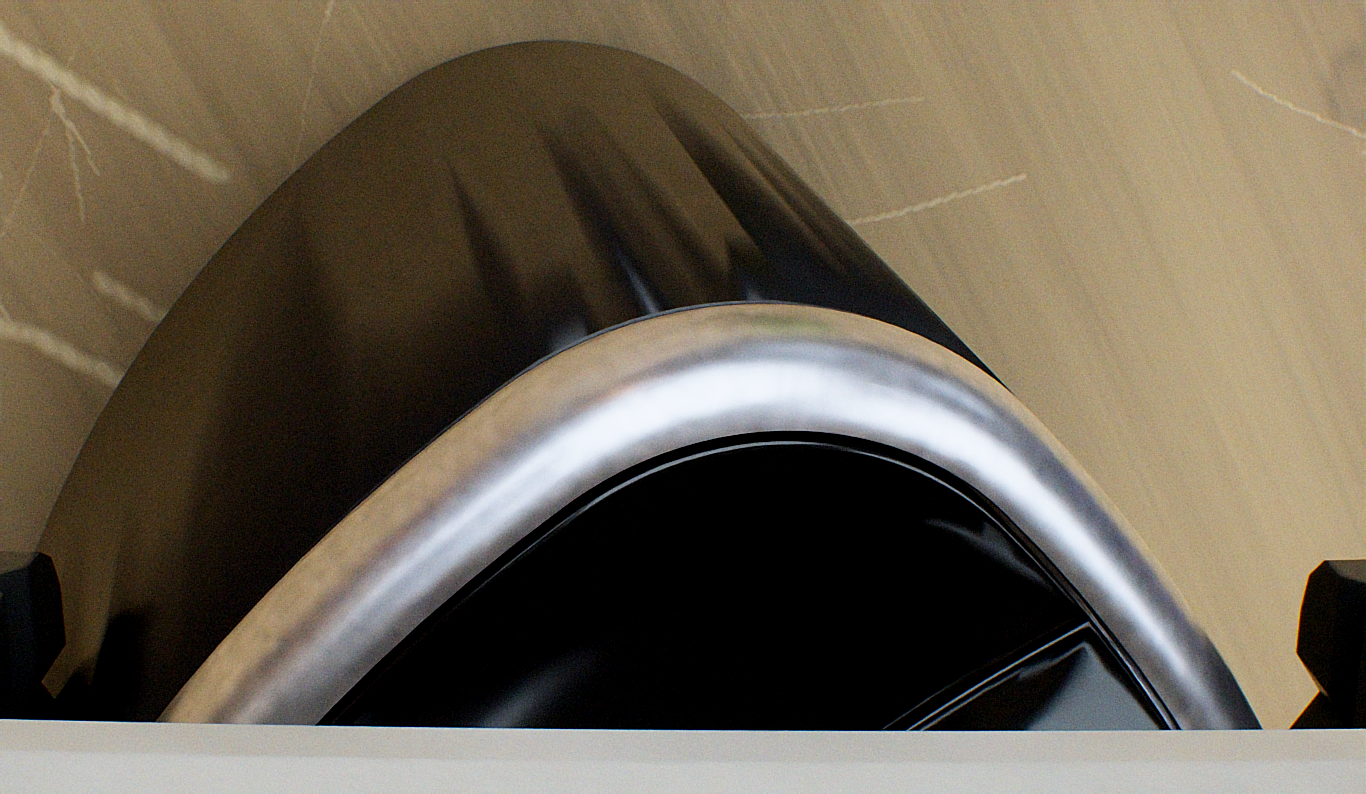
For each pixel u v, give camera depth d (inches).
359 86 6.40
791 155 6.66
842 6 6.53
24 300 6.45
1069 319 6.96
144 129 6.34
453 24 6.38
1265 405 7.15
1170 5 6.68
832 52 6.57
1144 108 6.77
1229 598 7.36
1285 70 6.80
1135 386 7.06
